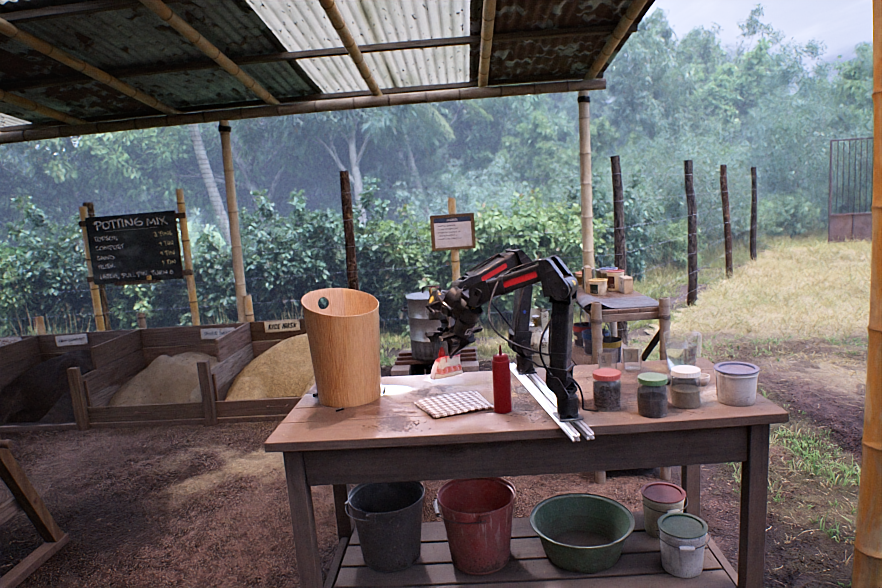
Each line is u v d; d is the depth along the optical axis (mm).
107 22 3299
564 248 6517
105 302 5389
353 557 2060
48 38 3454
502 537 1908
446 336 1742
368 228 6900
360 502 2091
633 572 1858
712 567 1845
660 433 1639
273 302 6555
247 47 3894
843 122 24462
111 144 26398
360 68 4086
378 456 1678
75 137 26516
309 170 28447
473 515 1846
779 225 14568
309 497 1719
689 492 2161
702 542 1791
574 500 2140
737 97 35737
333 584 1957
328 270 6834
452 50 4213
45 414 4349
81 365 4681
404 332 6567
